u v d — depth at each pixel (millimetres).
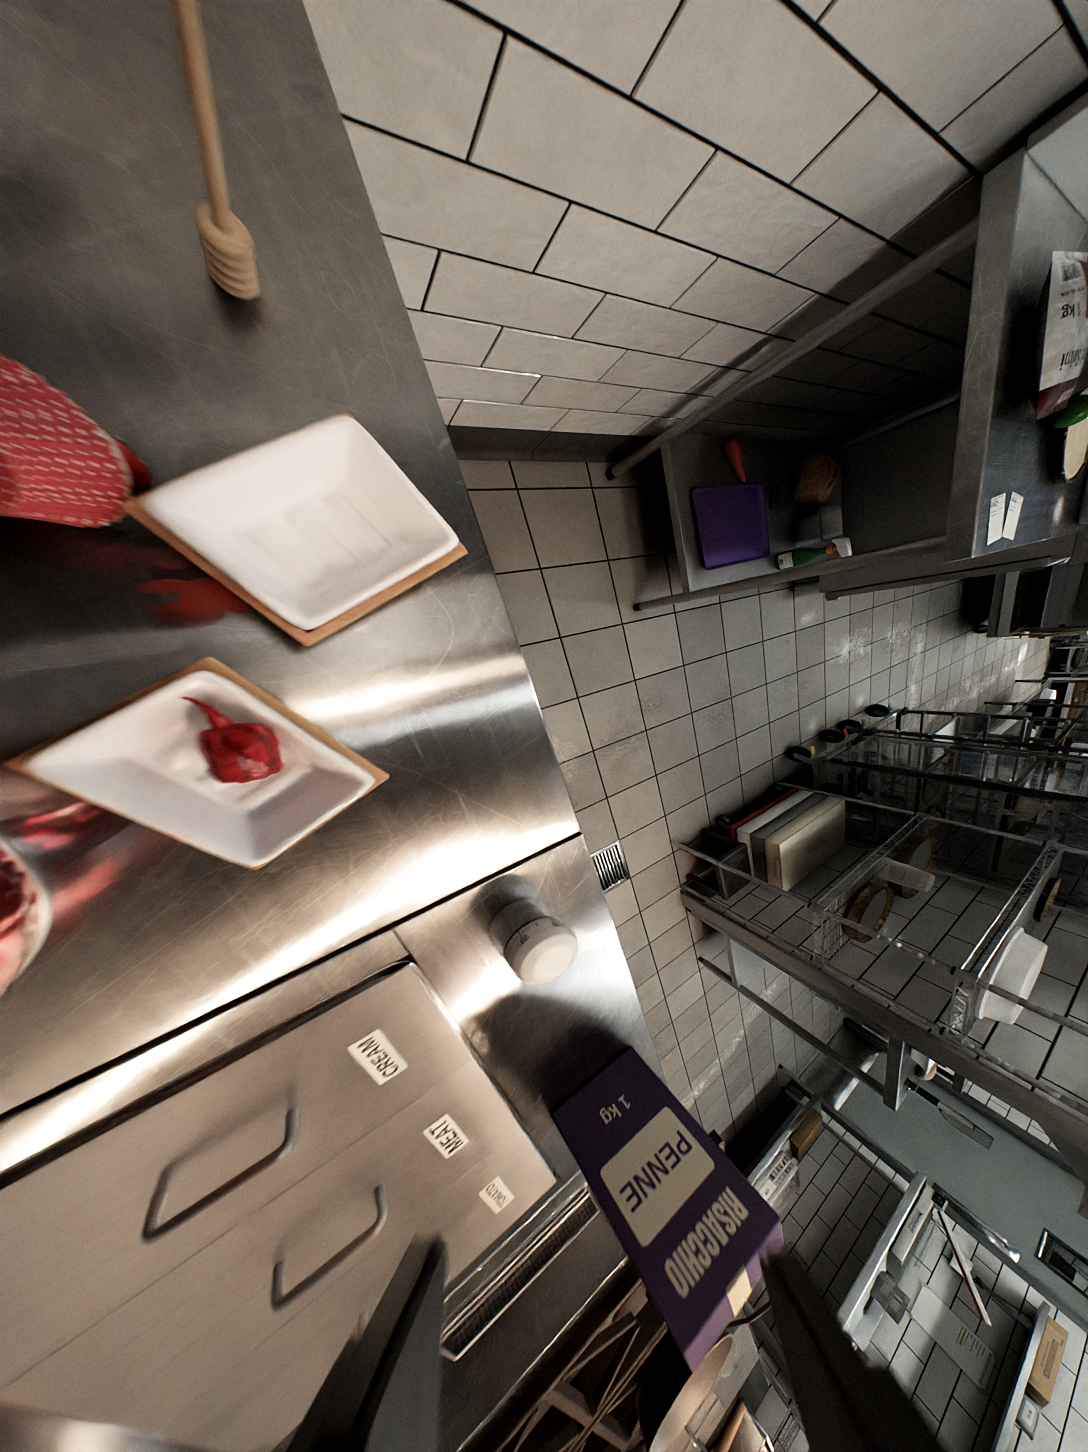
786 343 885
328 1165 309
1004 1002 1079
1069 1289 2335
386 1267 362
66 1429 260
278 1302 285
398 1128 335
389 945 303
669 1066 2371
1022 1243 2518
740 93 422
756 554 1384
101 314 171
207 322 188
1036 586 3013
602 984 444
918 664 2981
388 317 222
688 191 513
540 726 330
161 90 167
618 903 1815
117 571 190
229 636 216
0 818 188
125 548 190
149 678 204
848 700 2533
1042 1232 2541
